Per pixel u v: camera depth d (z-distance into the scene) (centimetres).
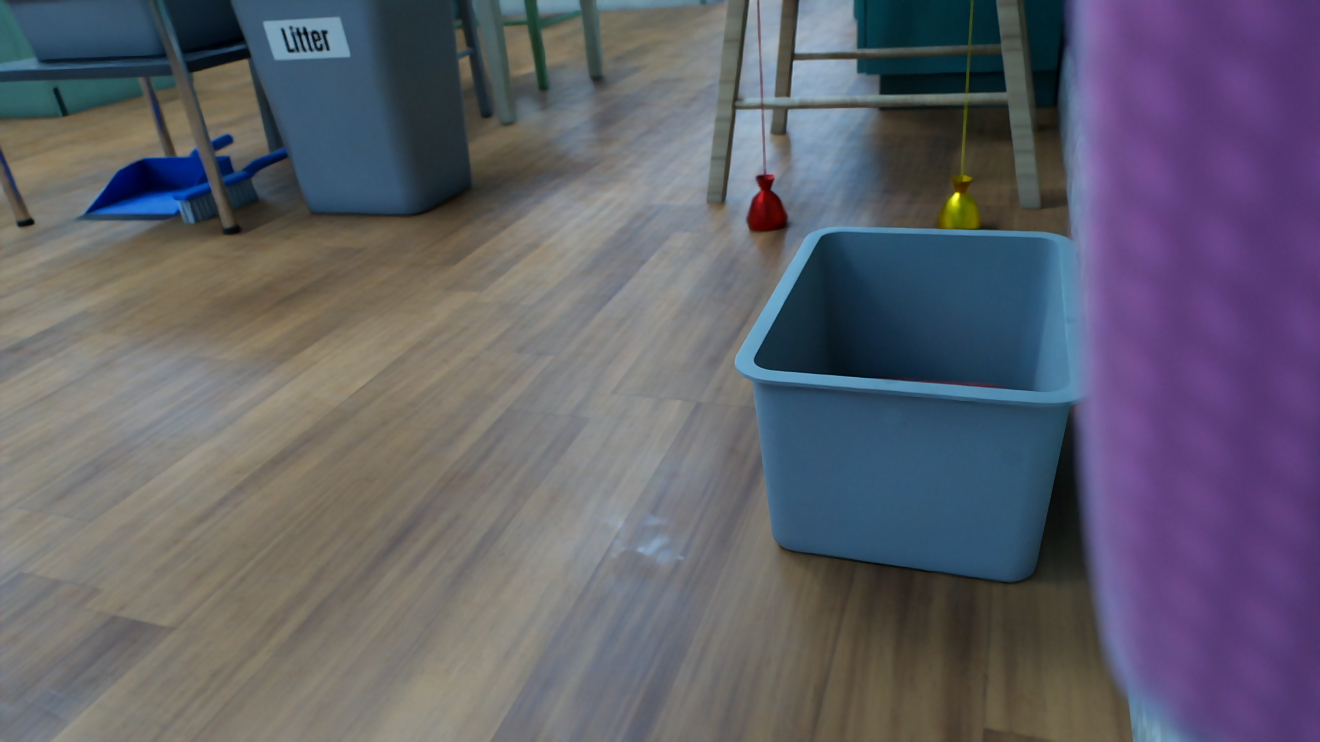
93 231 175.2
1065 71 178.5
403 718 61.3
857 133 190.7
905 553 68.9
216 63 160.1
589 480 84.6
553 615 68.9
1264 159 7.9
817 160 174.9
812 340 86.2
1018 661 61.0
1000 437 61.2
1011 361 88.8
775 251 133.4
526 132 219.6
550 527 78.8
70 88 304.9
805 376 63.4
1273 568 9.2
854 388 61.7
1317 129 7.6
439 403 100.7
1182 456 9.4
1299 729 9.8
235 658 67.8
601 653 65.0
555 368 105.8
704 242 139.5
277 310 129.9
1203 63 7.9
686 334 110.9
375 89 153.7
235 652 68.4
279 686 64.9
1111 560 10.8
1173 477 9.6
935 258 87.1
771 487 70.4
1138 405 9.6
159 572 77.9
